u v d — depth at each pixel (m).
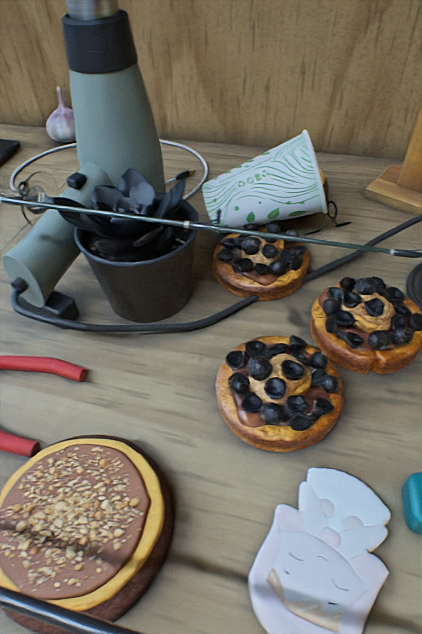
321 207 0.404
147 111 0.357
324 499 0.256
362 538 0.241
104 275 0.328
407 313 0.333
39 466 0.258
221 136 0.597
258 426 0.279
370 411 0.306
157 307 0.355
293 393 0.283
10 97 0.641
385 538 0.249
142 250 0.340
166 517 0.246
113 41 0.310
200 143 0.602
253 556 0.245
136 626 0.225
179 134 0.611
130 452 0.265
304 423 0.275
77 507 0.241
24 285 0.341
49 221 0.344
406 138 0.535
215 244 0.444
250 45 0.507
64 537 0.230
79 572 0.219
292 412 0.275
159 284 0.333
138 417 0.309
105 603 0.216
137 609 0.230
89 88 0.327
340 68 0.500
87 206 0.360
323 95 0.525
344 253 0.426
